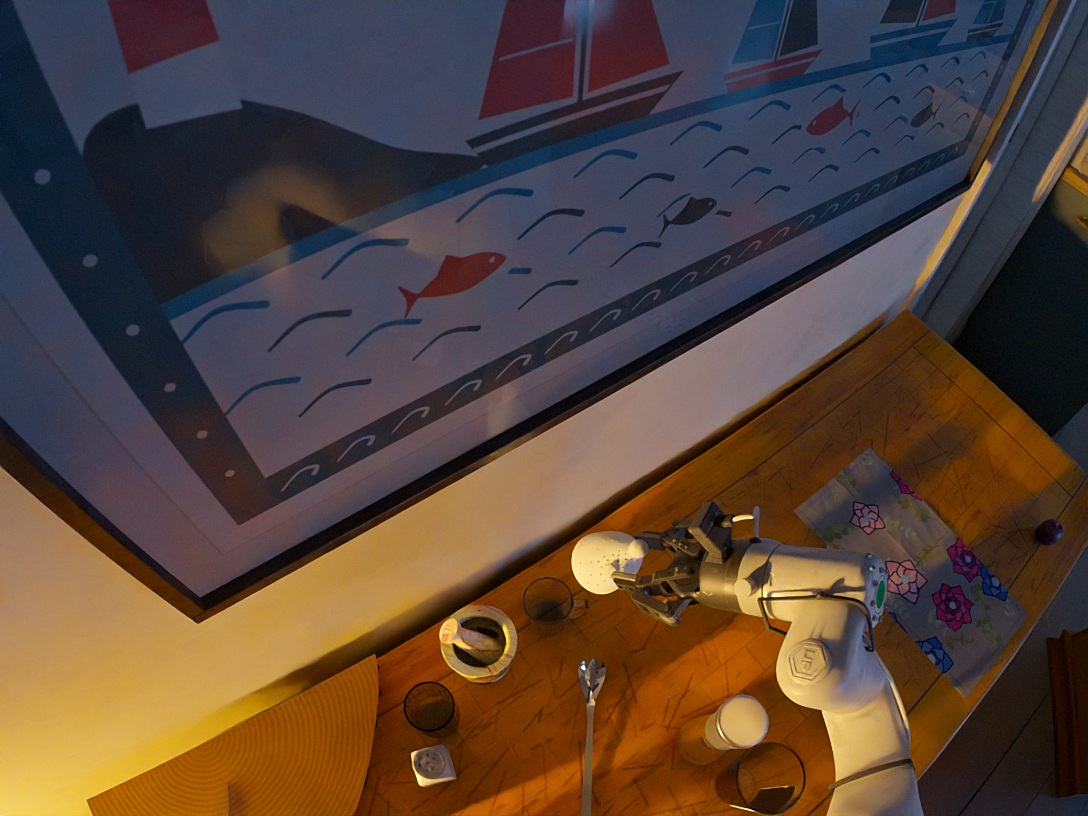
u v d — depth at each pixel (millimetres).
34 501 366
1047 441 1092
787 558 565
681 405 938
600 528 1005
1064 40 1279
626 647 895
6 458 294
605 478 966
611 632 909
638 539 715
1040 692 1506
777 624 903
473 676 773
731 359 930
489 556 917
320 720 768
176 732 740
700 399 969
